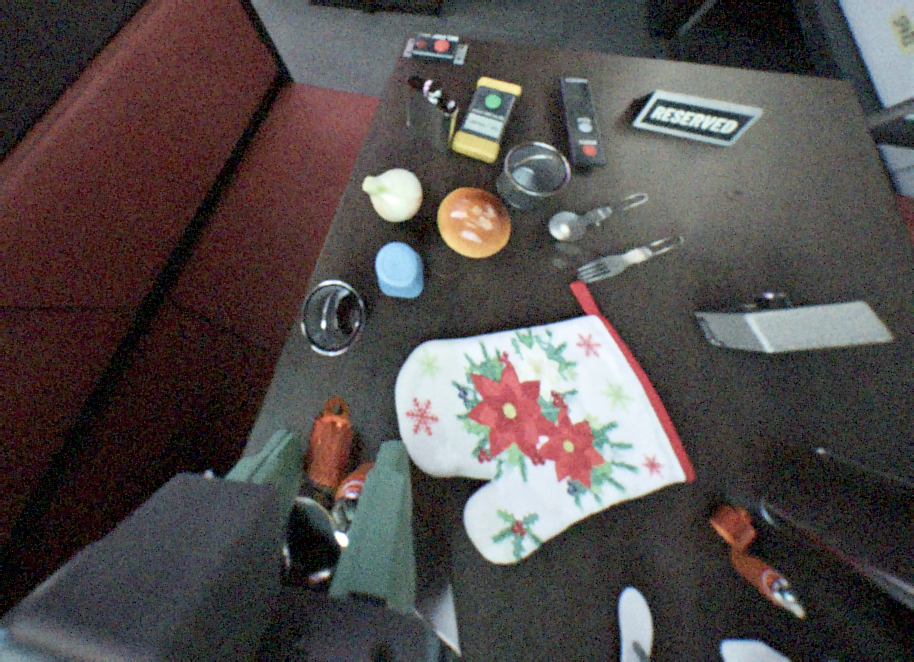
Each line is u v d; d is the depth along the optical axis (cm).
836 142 41.7
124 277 61.8
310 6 195.1
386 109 57.5
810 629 25.4
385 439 35.6
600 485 30.0
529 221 43.9
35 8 43.3
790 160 41.7
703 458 30.7
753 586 26.8
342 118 92.8
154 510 6.7
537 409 32.5
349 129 90.4
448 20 167.8
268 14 199.0
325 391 38.8
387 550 8.7
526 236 43.1
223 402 64.0
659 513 29.6
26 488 53.9
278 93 104.0
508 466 31.3
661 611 27.0
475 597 29.2
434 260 43.7
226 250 79.6
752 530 26.9
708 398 32.6
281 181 86.4
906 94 57.4
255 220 82.2
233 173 91.8
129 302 64.5
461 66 59.1
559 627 27.6
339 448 15.0
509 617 28.3
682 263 38.5
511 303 39.7
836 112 43.5
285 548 32.1
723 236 39.0
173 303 76.3
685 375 33.7
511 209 45.1
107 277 58.5
